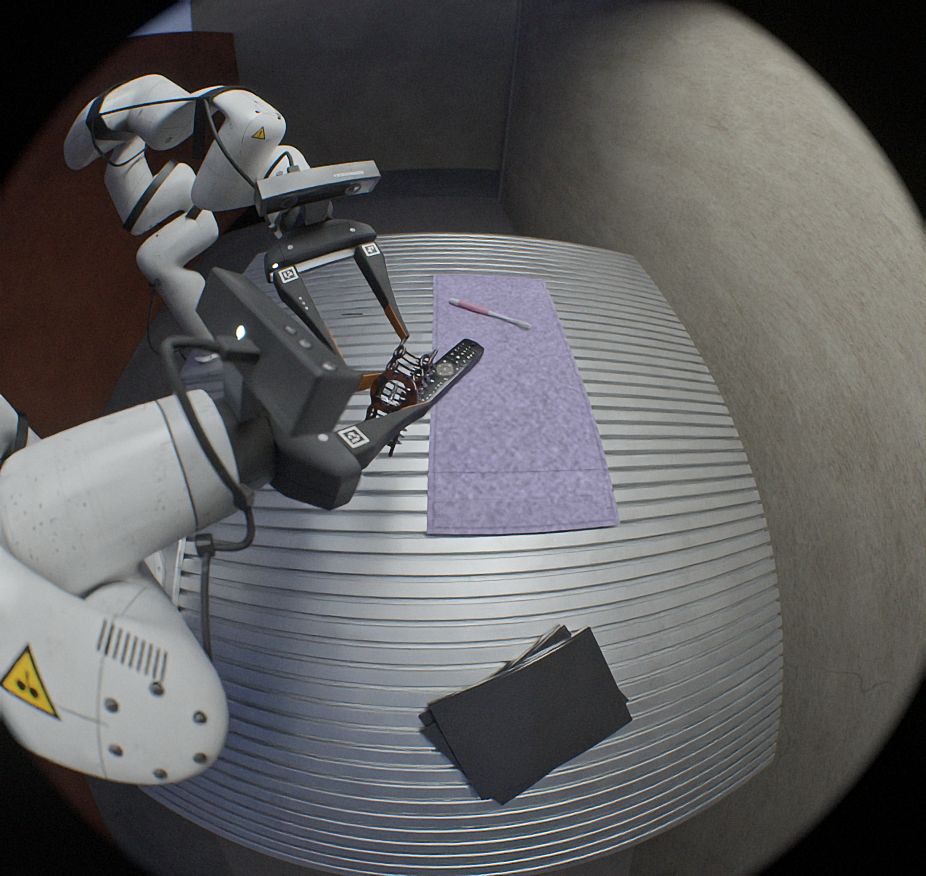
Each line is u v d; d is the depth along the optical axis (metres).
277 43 1.207
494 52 1.835
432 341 0.606
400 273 0.729
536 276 0.743
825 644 0.249
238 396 0.137
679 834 0.316
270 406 0.117
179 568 0.378
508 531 0.441
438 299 0.671
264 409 0.156
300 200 0.219
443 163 3.478
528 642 0.379
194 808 0.164
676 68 0.296
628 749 0.289
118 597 0.073
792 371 0.417
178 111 0.113
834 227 0.183
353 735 0.301
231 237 2.580
